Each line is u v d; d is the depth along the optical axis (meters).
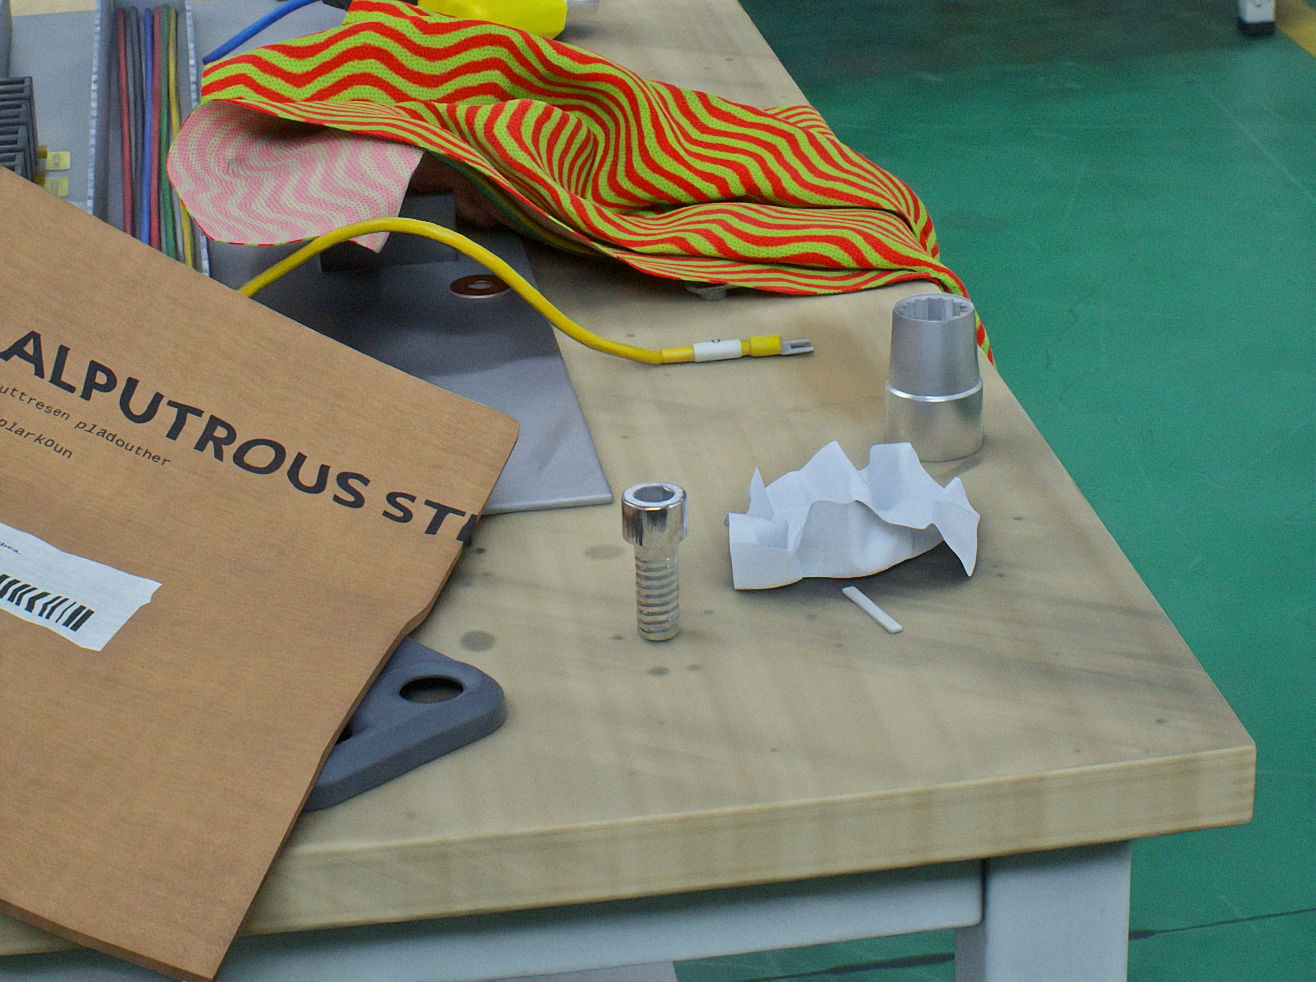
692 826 0.792
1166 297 3.430
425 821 0.790
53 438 0.922
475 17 1.421
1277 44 4.335
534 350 1.089
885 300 1.130
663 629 0.880
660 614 0.878
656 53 1.440
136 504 0.912
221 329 0.966
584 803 0.796
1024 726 0.824
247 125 1.150
